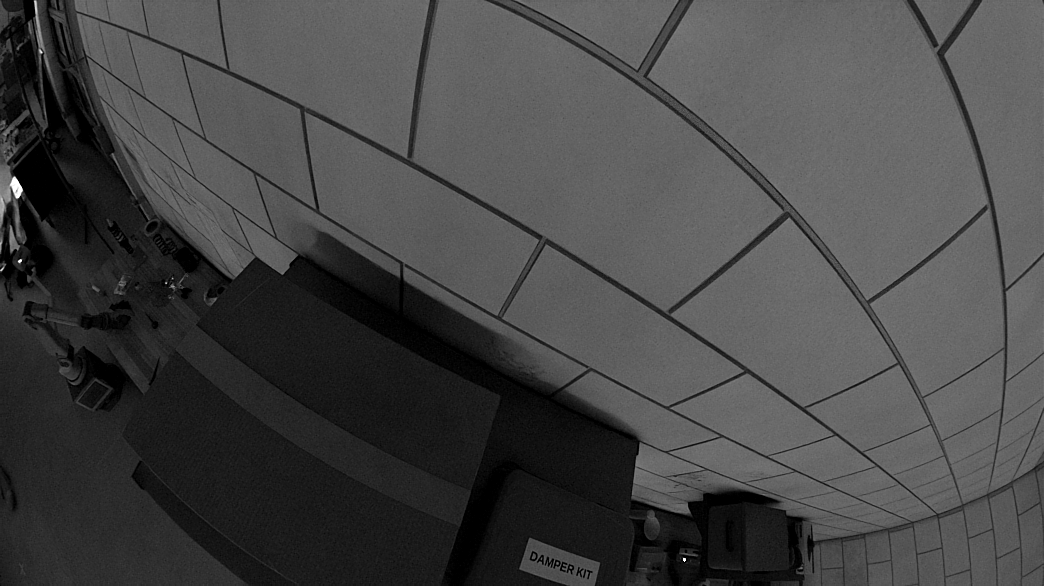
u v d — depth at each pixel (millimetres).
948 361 227
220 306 330
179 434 227
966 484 419
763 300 309
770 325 330
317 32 239
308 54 260
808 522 1047
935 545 620
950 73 81
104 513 572
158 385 235
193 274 963
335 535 268
